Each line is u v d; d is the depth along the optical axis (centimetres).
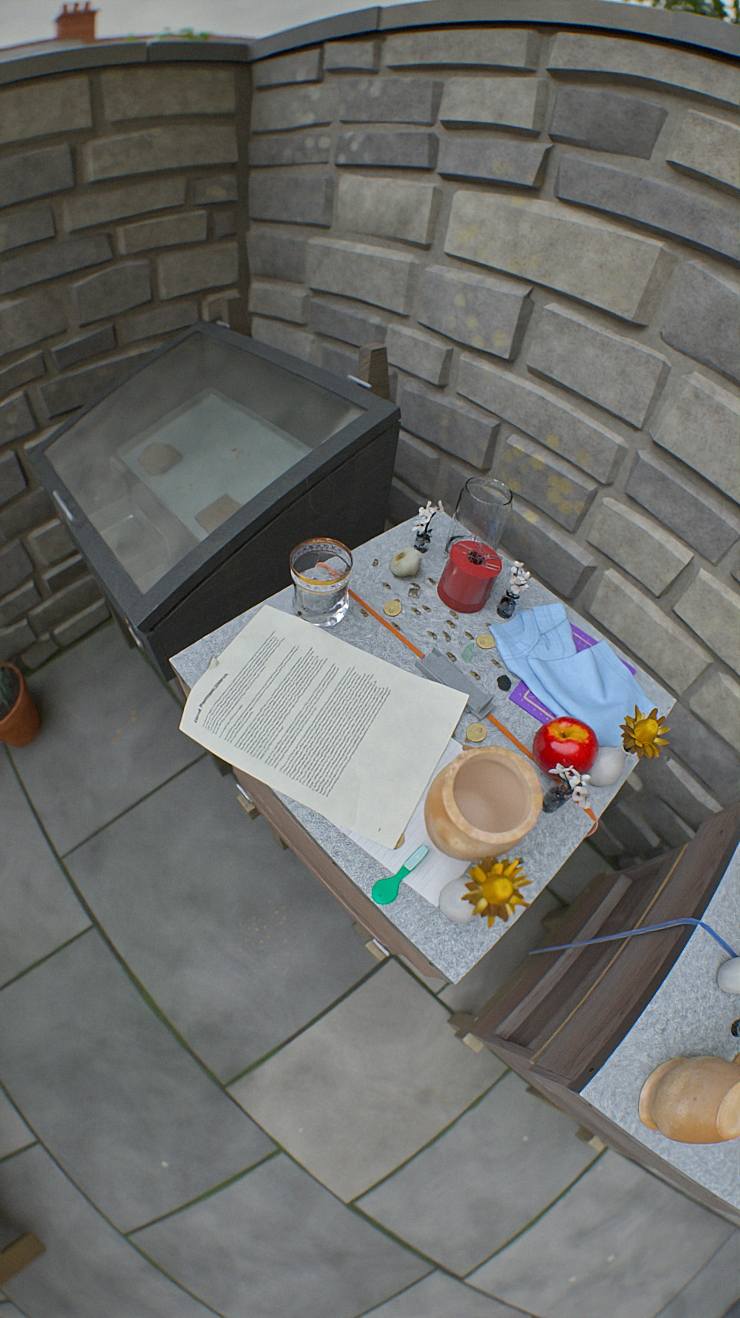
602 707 57.6
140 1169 72.9
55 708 145.3
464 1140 86.0
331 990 109.1
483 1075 97.0
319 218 78.2
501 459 88.5
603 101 29.2
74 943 106.8
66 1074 85.2
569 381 68.0
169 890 119.3
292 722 55.7
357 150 59.4
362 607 66.0
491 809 49.4
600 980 57.3
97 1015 96.8
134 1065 90.8
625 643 90.8
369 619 64.9
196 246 91.7
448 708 57.7
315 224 80.5
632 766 55.8
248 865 125.8
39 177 51.1
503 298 65.5
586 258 50.9
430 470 106.0
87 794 131.2
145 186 68.6
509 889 34.7
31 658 148.2
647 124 28.6
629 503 74.9
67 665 154.8
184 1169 75.4
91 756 137.9
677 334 49.9
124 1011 98.9
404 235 69.5
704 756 87.9
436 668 59.7
